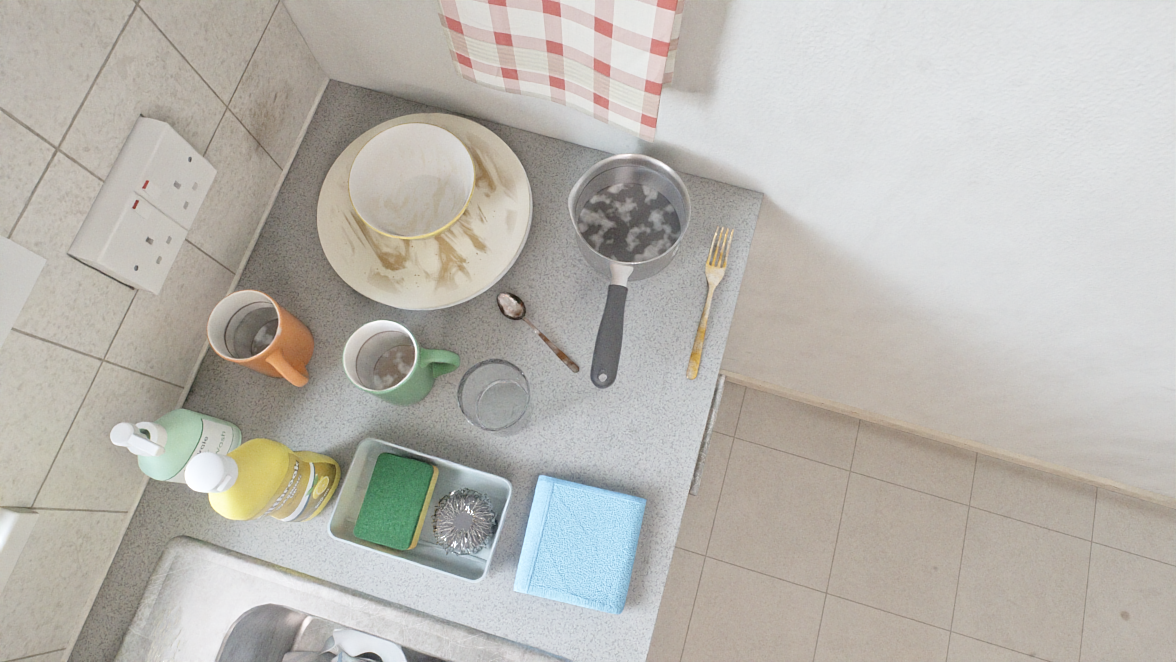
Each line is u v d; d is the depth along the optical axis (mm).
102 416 690
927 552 1630
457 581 751
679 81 715
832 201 845
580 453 786
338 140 890
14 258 549
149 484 778
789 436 1702
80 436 669
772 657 1572
